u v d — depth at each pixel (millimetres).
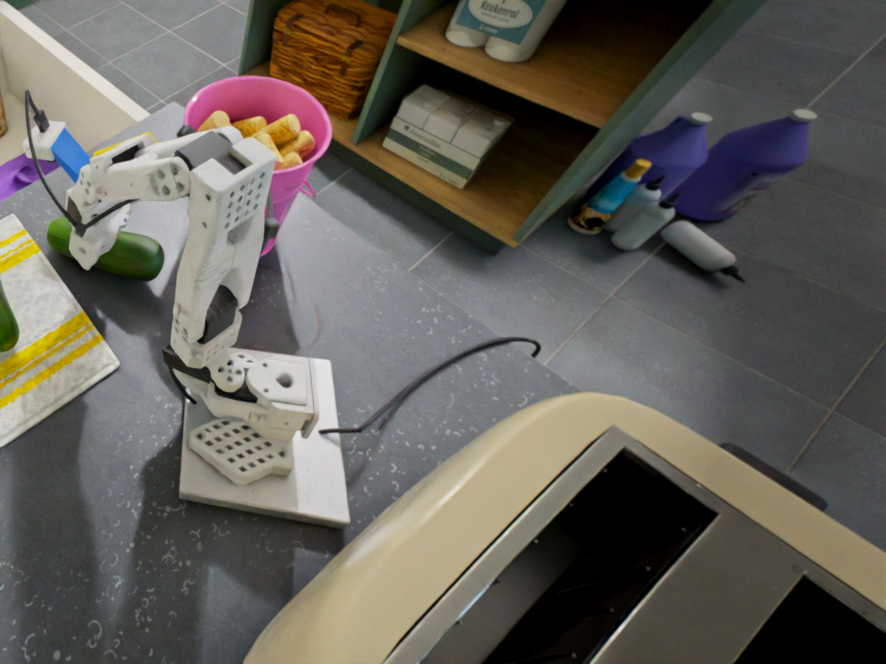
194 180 304
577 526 310
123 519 447
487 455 273
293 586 409
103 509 453
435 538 251
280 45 2044
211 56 2520
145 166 341
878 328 1482
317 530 431
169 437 487
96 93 900
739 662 275
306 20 1944
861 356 1440
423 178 1773
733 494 257
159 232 639
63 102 1026
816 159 1831
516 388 489
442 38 1579
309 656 239
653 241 1688
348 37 1857
